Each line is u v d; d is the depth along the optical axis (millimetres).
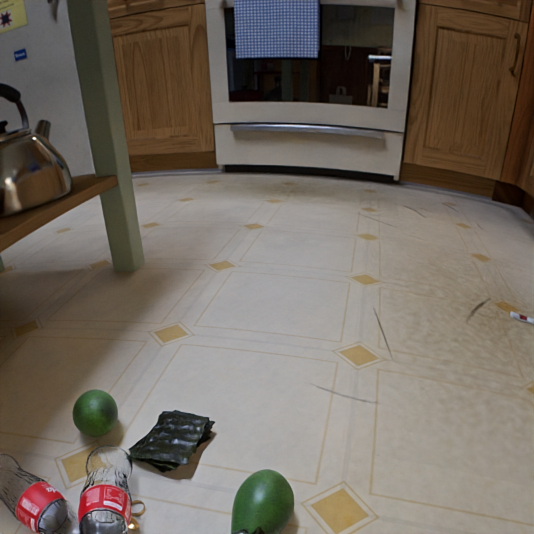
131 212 807
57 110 1384
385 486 477
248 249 945
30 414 592
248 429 544
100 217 1245
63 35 1120
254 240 987
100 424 508
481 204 1345
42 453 539
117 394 605
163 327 718
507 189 1350
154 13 1098
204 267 882
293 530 447
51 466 523
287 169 1556
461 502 457
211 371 626
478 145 1223
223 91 1298
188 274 862
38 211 577
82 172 1606
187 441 507
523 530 428
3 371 673
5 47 1160
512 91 1018
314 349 653
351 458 506
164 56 1239
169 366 641
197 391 598
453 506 455
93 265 946
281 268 863
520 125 1102
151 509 473
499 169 1261
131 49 1227
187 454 494
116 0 1064
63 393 617
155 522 462
